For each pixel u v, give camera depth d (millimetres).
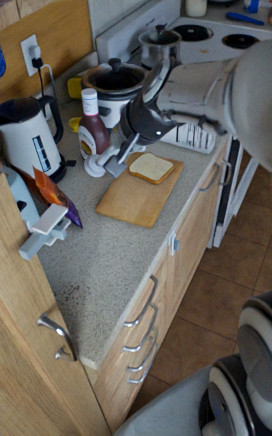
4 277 423
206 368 537
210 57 1625
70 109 1356
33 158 997
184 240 1325
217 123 288
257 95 227
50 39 1228
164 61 439
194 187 1053
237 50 1670
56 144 1124
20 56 1131
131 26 1541
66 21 1271
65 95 1370
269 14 1938
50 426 702
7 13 630
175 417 492
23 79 1176
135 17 1577
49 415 683
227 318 1756
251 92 232
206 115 312
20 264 443
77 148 1194
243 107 243
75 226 963
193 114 346
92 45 1459
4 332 471
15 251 426
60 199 880
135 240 925
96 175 688
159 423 487
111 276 854
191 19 1947
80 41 1381
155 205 986
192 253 1575
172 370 1598
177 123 463
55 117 1081
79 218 975
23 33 1110
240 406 367
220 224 1869
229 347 1661
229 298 1829
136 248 908
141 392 1539
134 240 925
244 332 285
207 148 1138
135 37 1603
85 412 878
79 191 1054
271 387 258
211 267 1957
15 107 949
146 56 1515
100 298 815
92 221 973
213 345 1669
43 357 579
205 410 496
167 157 1150
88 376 815
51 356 605
